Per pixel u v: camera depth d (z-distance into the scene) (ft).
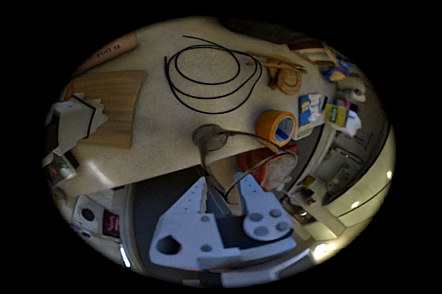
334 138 2.735
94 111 0.168
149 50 0.189
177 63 0.326
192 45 0.252
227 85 0.510
